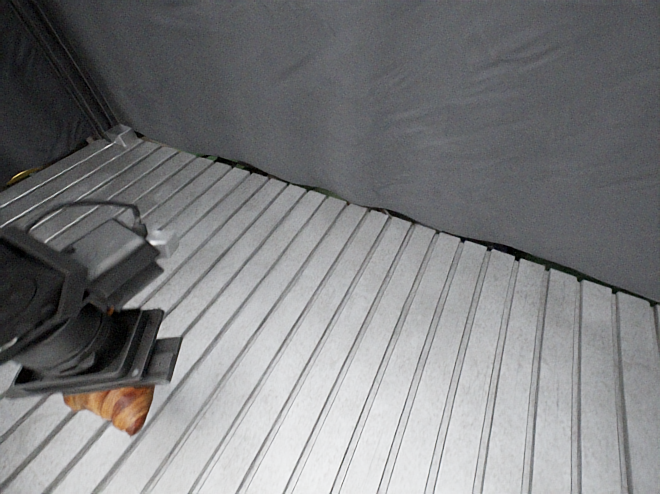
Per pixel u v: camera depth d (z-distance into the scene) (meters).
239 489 0.528
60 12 0.866
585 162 0.602
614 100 0.530
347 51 0.629
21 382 0.419
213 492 0.523
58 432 0.585
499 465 0.541
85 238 0.391
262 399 0.590
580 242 0.707
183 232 0.812
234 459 0.544
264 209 0.862
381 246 0.782
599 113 0.548
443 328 0.663
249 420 0.572
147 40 0.796
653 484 0.538
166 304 0.697
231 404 0.586
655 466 0.551
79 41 0.906
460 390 0.598
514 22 0.505
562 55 0.512
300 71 0.701
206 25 0.731
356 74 0.646
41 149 0.945
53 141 0.960
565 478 0.536
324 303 0.693
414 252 0.772
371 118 0.694
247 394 0.595
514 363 0.627
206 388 0.602
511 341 0.651
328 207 0.860
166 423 0.574
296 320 0.672
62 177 0.931
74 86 0.916
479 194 0.711
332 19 0.612
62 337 0.366
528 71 0.536
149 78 0.870
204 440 0.559
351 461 0.540
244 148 0.935
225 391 0.598
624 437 0.576
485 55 0.545
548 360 0.633
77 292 0.348
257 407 0.583
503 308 0.691
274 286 0.718
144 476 0.537
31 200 0.880
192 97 0.867
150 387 0.471
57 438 0.570
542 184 0.659
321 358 0.628
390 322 0.669
